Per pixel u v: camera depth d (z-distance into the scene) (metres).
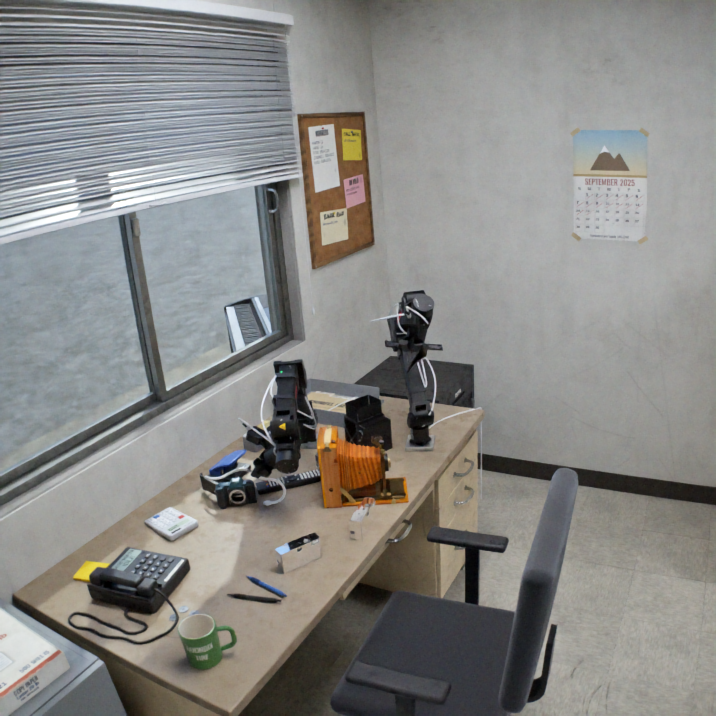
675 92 2.352
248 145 2.158
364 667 1.336
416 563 2.253
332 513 1.819
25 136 1.405
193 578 1.565
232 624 1.397
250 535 1.738
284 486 1.876
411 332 1.892
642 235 2.618
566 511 1.343
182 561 1.571
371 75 2.923
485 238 2.969
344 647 2.248
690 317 2.631
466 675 1.520
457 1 2.635
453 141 2.879
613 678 1.962
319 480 1.986
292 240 2.538
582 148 2.615
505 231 2.911
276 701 2.012
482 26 2.627
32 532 1.561
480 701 1.434
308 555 1.600
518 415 3.193
